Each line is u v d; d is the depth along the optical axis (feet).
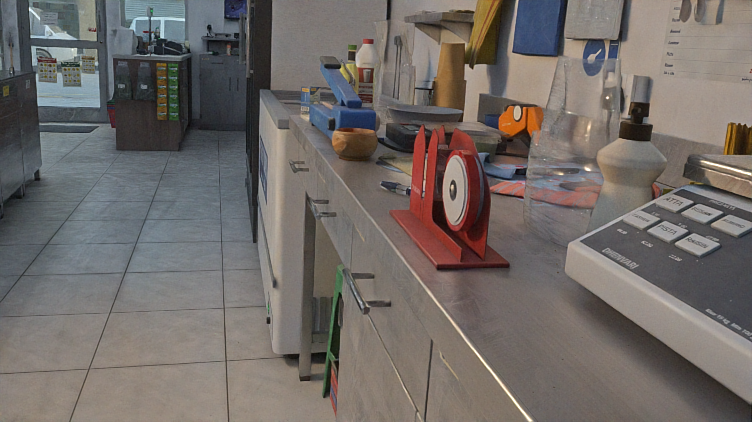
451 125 4.747
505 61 6.035
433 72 8.166
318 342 6.984
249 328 7.874
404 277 2.091
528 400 1.282
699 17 3.373
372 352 2.987
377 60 7.516
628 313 1.598
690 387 1.367
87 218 12.049
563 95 4.985
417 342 2.275
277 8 9.773
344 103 4.435
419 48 8.764
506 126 4.986
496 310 1.728
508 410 1.310
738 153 2.591
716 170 1.832
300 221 6.574
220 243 11.069
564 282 1.976
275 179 6.509
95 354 6.982
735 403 1.309
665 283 1.520
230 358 7.101
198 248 10.736
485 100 6.326
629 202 1.988
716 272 1.478
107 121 24.914
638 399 1.307
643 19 4.001
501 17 6.119
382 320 2.793
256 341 7.545
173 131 19.455
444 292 1.836
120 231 11.386
